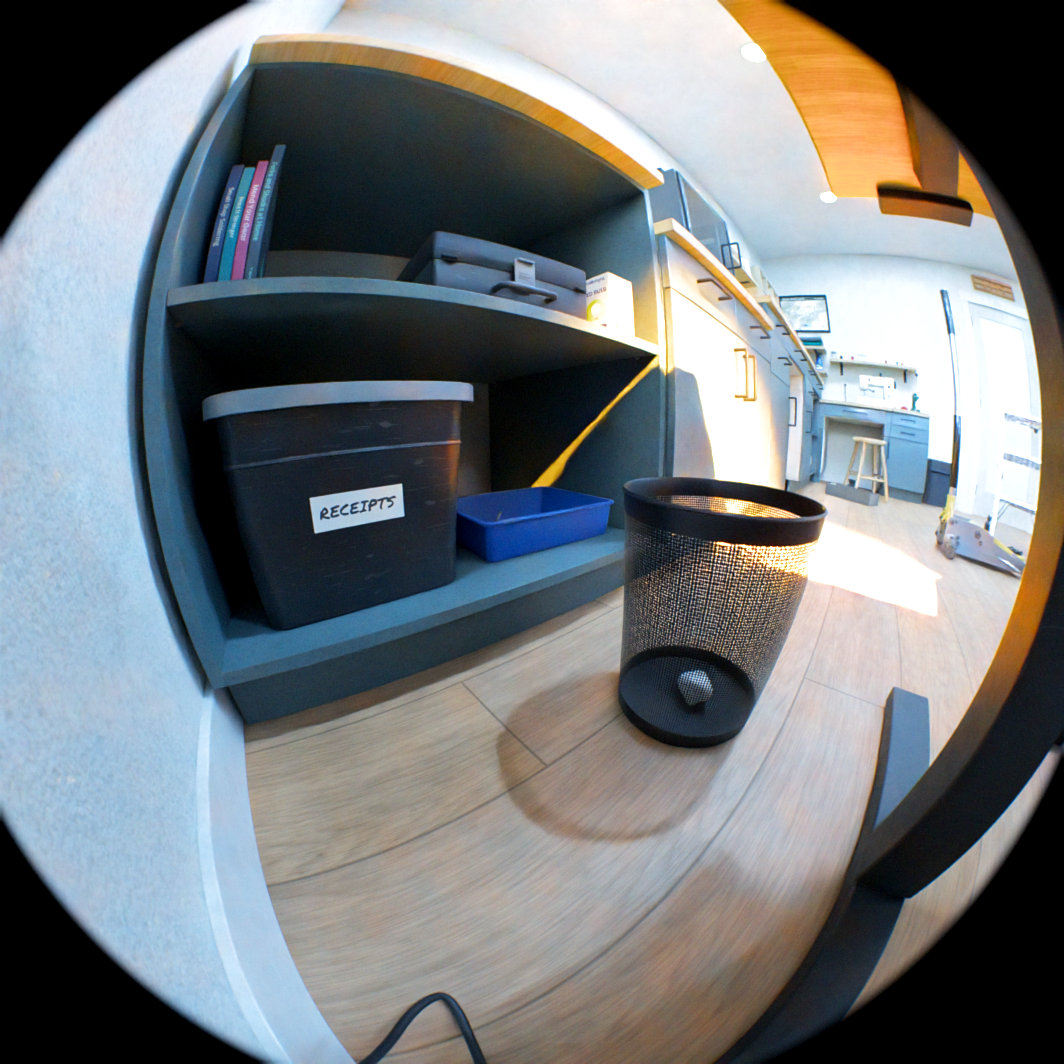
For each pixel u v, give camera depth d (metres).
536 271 0.434
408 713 0.391
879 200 0.142
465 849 0.222
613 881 0.184
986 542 0.504
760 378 0.928
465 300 0.346
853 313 1.964
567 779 0.298
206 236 0.223
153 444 0.193
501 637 0.551
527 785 0.293
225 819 0.155
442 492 0.443
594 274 0.640
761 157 1.076
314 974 0.076
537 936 0.141
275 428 0.295
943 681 0.247
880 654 0.373
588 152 0.378
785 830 0.184
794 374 1.556
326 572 0.371
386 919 0.146
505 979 0.104
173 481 0.228
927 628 0.382
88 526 0.113
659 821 0.236
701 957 0.096
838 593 0.600
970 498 1.336
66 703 0.055
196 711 0.224
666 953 0.109
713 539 0.247
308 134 0.242
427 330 0.437
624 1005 0.071
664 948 0.114
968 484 1.346
